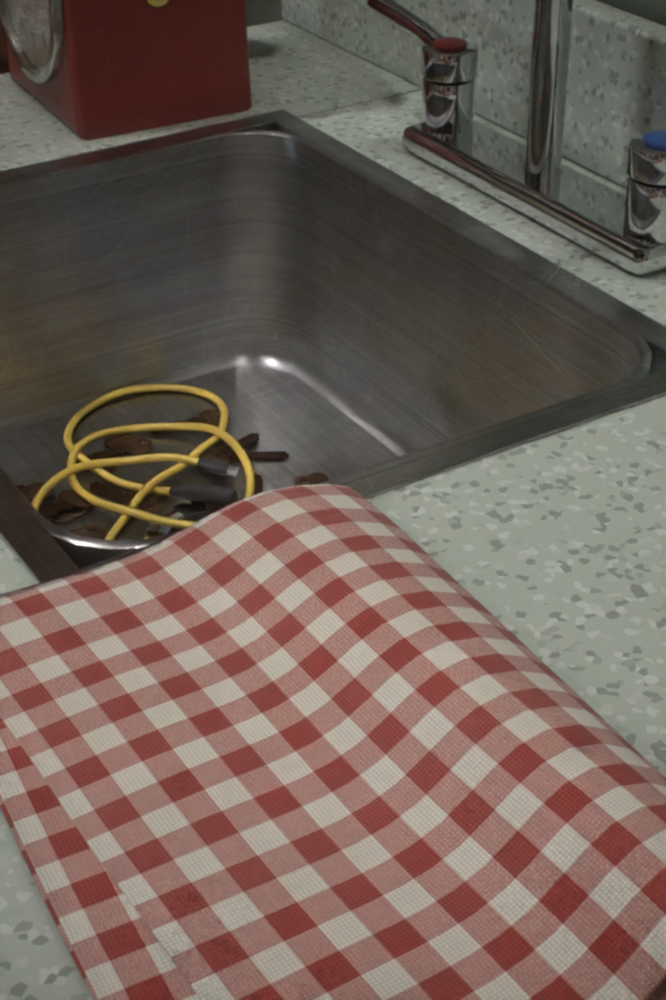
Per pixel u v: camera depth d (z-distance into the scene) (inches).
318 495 26.86
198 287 44.54
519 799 20.57
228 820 21.28
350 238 41.70
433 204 38.95
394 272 40.31
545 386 36.16
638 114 38.58
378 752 22.05
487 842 20.47
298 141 42.66
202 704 23.26
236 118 44.24
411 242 39.35
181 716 23.03
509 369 37.17
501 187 38.76
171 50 42.95
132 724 22.89
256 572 25.28
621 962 18.68
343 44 48.93
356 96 45.63
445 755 21.52
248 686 23.56
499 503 28.17
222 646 24.34
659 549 26.96
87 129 42.80
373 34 47.35
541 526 27.56
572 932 19.20
